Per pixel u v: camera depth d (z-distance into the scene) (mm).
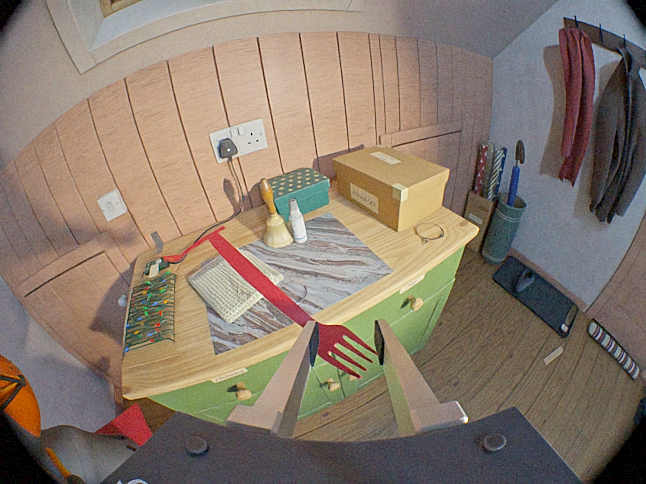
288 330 363
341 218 611
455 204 1288
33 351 274
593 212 659
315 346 129
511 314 973
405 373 79
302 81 597
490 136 1188
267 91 571
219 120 549
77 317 505
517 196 1123
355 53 615
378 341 125
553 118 740
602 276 622
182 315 397
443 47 733
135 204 526
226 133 566
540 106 784
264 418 53
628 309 392
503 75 903
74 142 347
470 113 1005
